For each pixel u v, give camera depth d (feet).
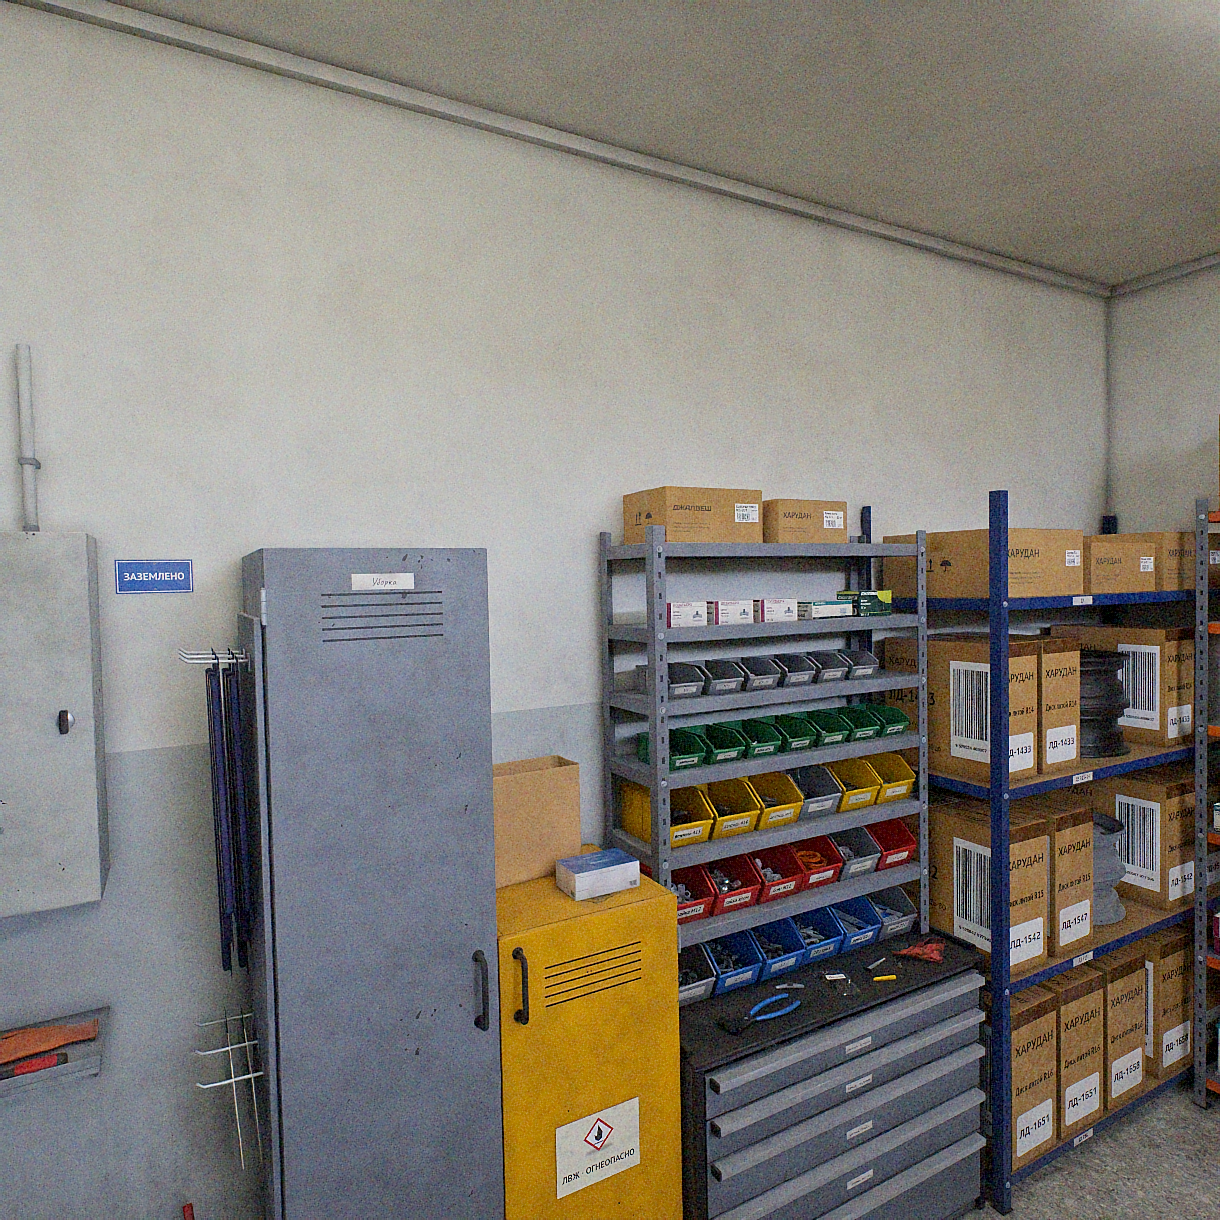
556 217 6.802
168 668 5.448
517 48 5.657
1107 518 10.832
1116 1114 8.276
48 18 5.056
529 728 6.767
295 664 4.427
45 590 4.593
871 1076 6.665
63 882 4.661
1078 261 9.759
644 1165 5.734
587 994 5.478
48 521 5.104
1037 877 7.666
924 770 7.757
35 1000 5.117
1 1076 4.452
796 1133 6.175
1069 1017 7.901
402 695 4.721
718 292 7.646
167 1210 5.505
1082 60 5.919
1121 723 9.264
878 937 7.654
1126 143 7.083
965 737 7.737
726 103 6.363
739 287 7.768
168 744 5.456
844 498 8.503
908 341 8.938
